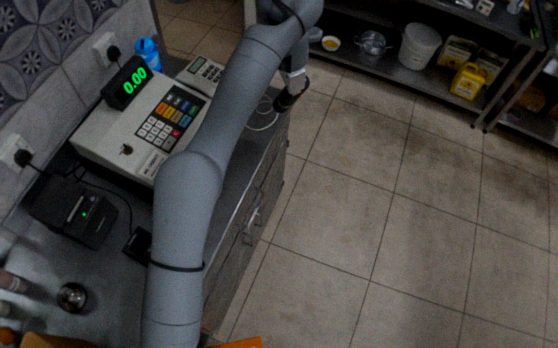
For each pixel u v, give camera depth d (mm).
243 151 1131
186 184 426
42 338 587
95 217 871
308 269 1856
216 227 996
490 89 2718
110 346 802
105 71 1079
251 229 1427
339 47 2473
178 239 431
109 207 928
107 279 888
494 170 2295
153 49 1097
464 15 1751
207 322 1210
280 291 1785
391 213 2063
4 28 656
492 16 1760
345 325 1722
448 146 2359
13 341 753
